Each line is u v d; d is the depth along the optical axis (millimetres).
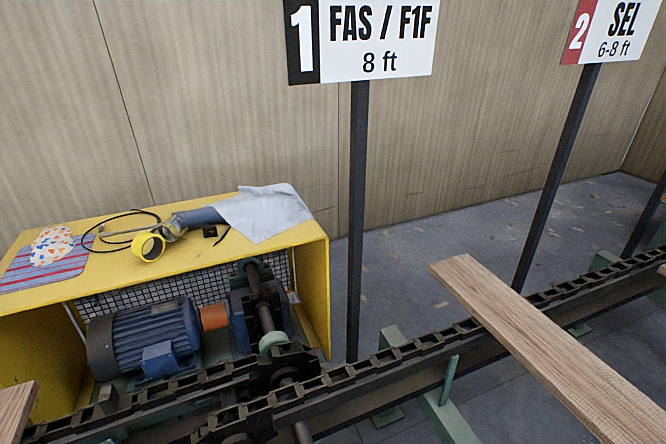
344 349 1820
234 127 2017
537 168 3265
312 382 811
